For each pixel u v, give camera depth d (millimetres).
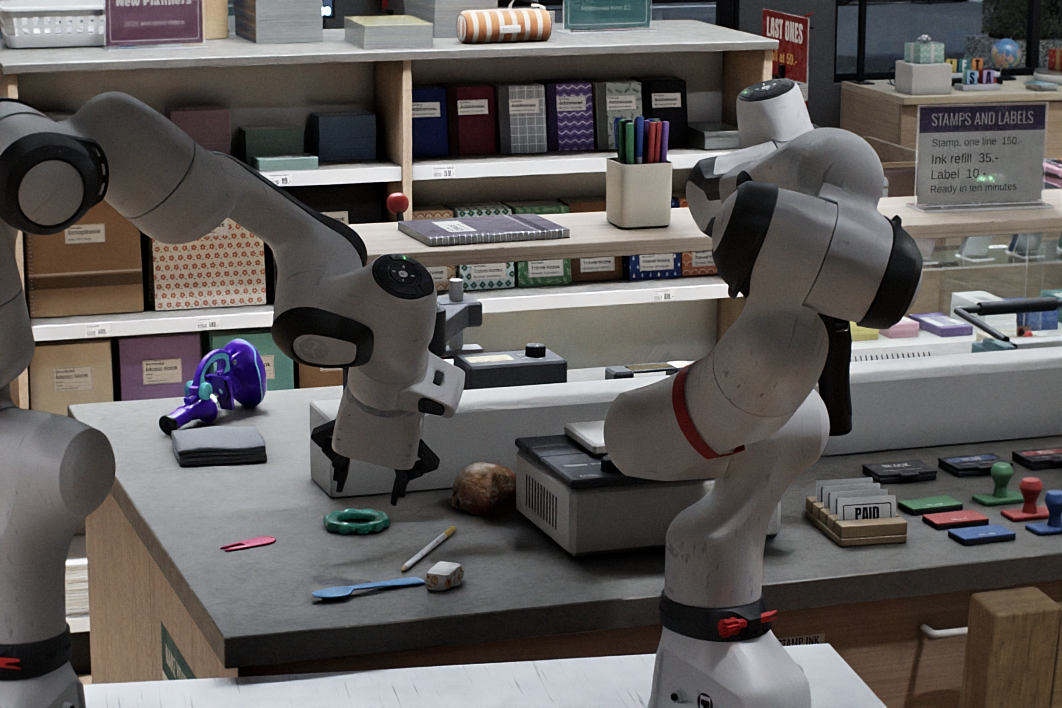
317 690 2989
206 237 5451
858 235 2568
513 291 5663
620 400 2829
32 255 5337
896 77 11894
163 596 3512
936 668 3375
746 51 5748
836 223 2569
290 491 3644
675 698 2868
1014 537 3428
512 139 5637
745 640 2857
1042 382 3940
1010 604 1460
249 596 3178
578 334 5908
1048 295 6467
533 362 3922
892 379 3855
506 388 3775
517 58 5718
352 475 3609
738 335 2616
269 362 5567
